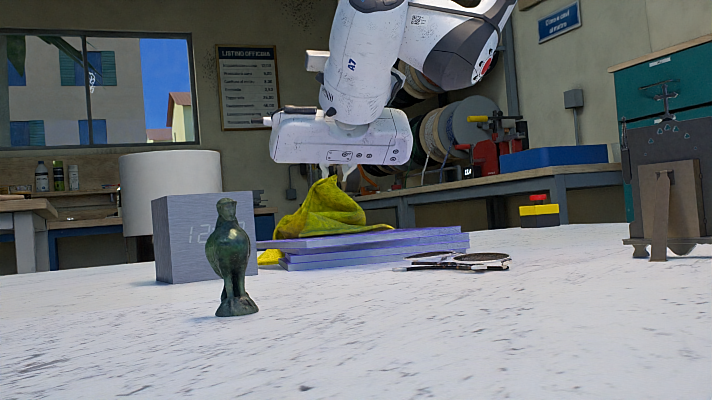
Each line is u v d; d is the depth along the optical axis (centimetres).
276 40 591.4
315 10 605.4
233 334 39.3
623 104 251.5
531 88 361.8
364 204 422.1
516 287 51.0
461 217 436.3
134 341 39.8
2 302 75.4
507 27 371.9
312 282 68.5
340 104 90.4
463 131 369.8
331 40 86.6
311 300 53.0
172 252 80.7
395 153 101.4
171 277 80.8
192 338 39.1
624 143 68.6
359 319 41.1
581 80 326.2
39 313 60.3
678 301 38.8
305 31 601.1
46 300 73.1
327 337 35.7
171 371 30.4
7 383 30.9
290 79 593.9
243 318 45.8
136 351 36.3
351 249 89.6
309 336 36.5
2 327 52.3
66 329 47.8
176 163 164.2
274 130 96.3
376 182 557.6
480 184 296.1
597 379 23.4
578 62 327.4
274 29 591.3
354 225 103.2
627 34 298.1
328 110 91.1
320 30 606.0
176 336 40.4
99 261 531.9
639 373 23.8
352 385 25.1
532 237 124.6
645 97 241.8
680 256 65.8
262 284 70.8
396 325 37.8
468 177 338.9
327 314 44.4
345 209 103.9
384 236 89.2
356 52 84.3
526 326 34.4
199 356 33.4
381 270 76.6
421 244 89.7
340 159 100.5
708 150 62.7
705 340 28.3
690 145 63.9
